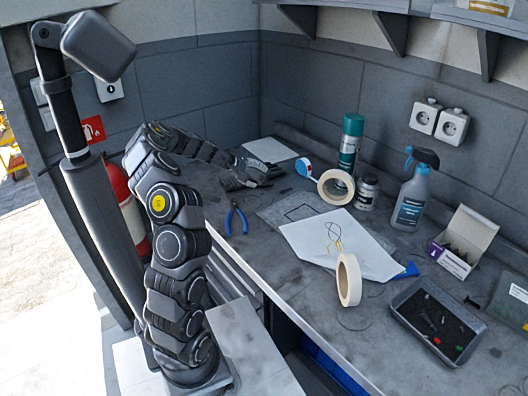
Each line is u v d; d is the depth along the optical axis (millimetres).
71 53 216
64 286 1560
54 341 1263
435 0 604
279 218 827
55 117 261
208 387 445
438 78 693
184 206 365
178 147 595
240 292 896
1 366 1083
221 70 1142
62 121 265
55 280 1588
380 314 583
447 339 521
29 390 1025
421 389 446
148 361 459
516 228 660
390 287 639
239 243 751
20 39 628
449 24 607
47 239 1876
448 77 670
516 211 648
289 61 1100
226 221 801
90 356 1231
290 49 1069
